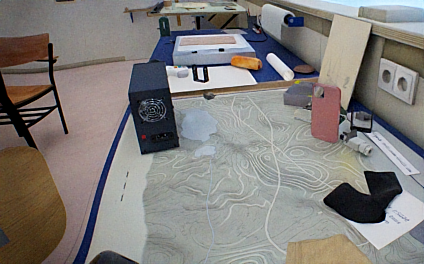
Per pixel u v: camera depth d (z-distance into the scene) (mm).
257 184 595
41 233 427
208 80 1170
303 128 819
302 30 1476
